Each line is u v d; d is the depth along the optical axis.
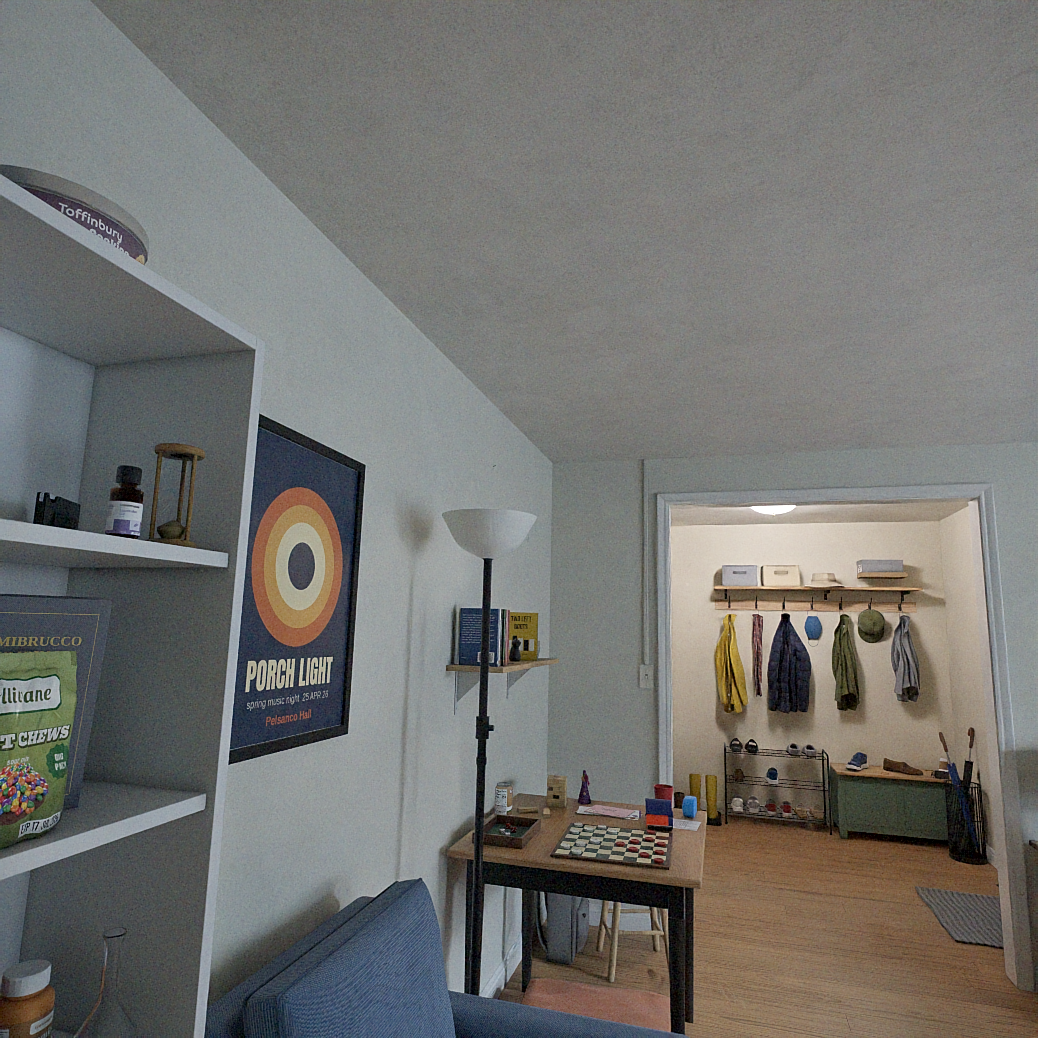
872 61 1.081
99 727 0.870
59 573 0.911
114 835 0.686
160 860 0.814
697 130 1.239
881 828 4.785
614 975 2.807
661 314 1.964
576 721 3.511
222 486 0.874
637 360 2.303
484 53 1.085
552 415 2.923
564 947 2.929
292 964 1.176
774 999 2.693
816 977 2.874
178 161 1.170
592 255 1.663
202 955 0.781
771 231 1.545
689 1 0.986
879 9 0.991
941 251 1.607
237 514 0.861
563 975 2.837
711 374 2.411
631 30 1.036
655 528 3.552
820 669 5.396
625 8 1.000
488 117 1.221
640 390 2.591
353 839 1.675
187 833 0.809
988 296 1.813
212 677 0.834
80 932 0.830
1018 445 3.140
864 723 5.250
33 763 0.632
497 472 2.826
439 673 2.204
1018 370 2.305
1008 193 1.392
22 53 0.908
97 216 0.726
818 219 1.496
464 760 2.401
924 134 1.235
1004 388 2.474
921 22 1.010
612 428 3.089
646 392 2.611
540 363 2.351
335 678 1.585
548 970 2.875
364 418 1.769
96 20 1.018
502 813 2.491
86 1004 0.812
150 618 0.874
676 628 5.757
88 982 0.816
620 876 1.999
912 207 1.445
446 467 2.296
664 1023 2.320
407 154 1.322
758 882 3.953
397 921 1.356
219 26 1.048
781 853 4.486
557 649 3.598
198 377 0.914
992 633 3.045
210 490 0.879
